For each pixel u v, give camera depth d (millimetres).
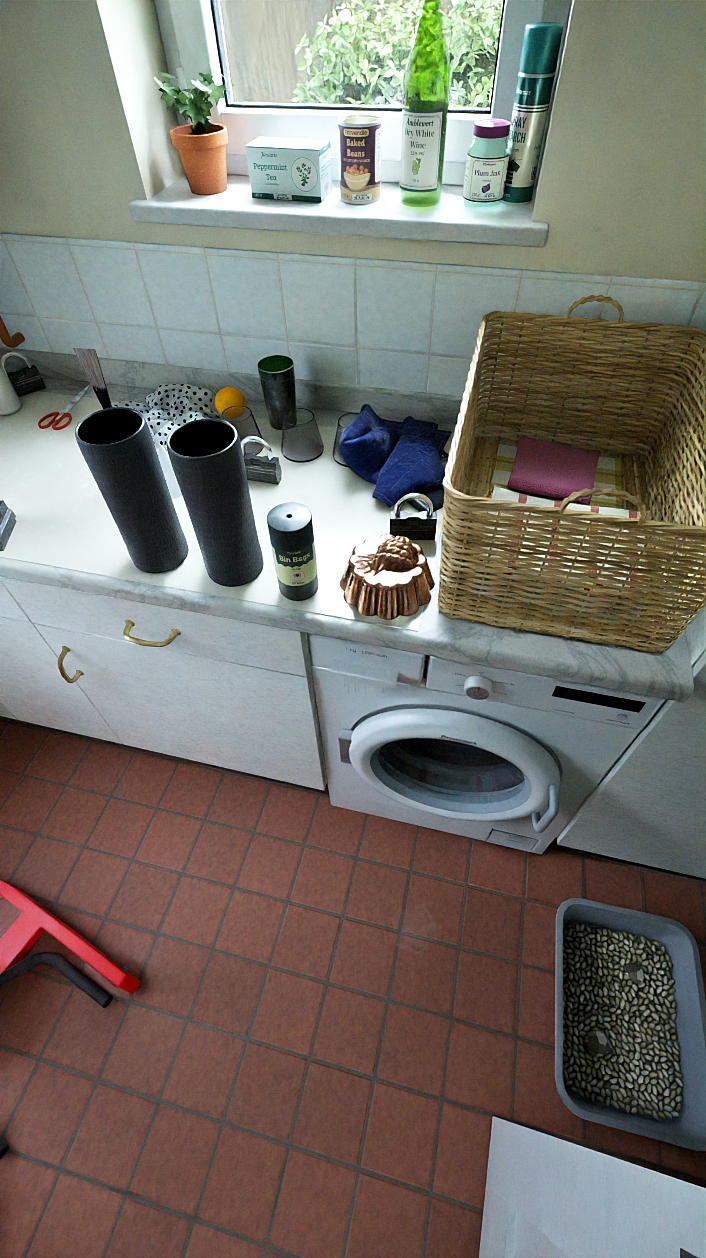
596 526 668
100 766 1723
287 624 910
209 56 990
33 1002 1347
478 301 1035
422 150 923
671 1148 1167
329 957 1394
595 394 1064
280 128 1042
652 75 774
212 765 1698
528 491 1032
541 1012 1316
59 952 1412
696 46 744
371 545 910
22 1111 1223
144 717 1411
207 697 1239
